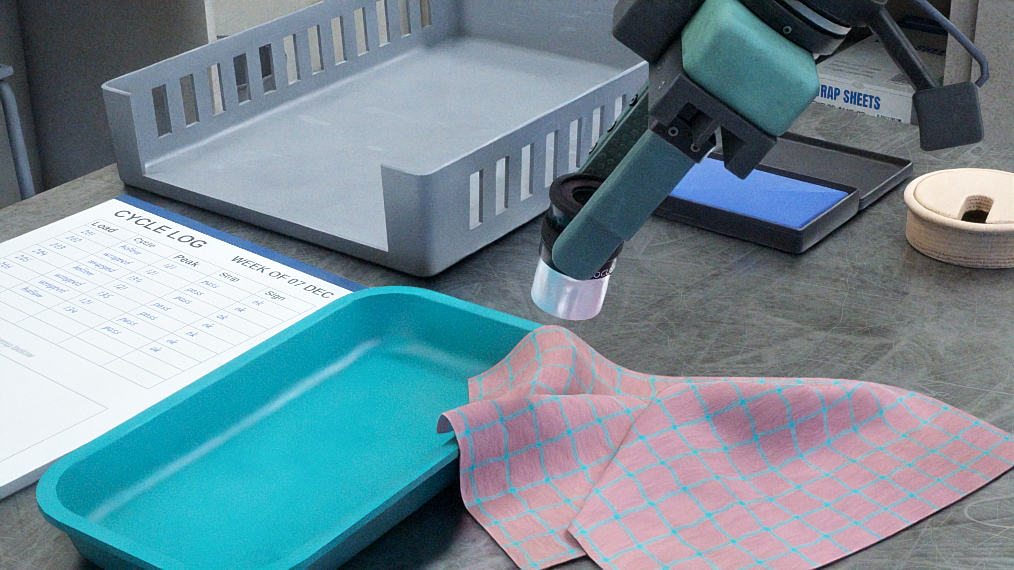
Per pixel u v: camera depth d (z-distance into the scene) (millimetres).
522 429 754
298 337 835
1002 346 869
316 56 3544
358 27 3624
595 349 875
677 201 1005
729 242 986
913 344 873
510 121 1153
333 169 1085
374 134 1137
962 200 964
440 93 1204
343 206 1033
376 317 871
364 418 811
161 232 998
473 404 745
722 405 777
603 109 1045
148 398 826
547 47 1268
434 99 1194
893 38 671
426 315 866
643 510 733
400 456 781
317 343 845
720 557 710
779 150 1100
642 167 685
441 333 863
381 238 991
